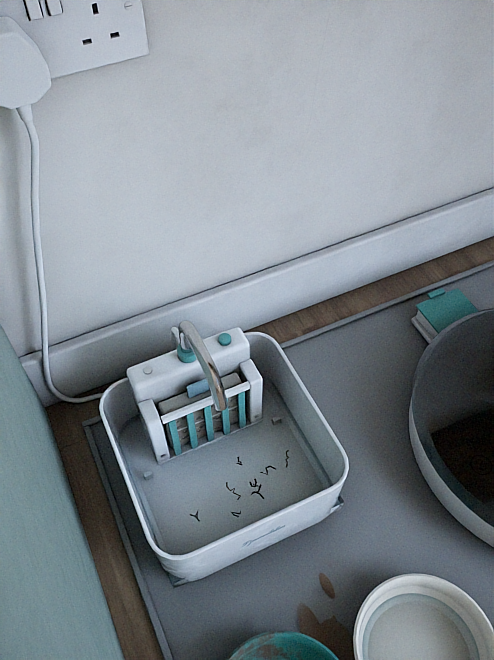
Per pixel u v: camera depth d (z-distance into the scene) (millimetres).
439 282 890
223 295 772
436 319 812
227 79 570
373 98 664
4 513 324
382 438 748
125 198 618
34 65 450
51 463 617
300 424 726
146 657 611
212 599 640
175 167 617
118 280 696
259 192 692
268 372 768
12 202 566
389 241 843
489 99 745
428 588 621
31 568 339
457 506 661
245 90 587
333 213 773
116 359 772
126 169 594
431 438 730
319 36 580
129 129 564
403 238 852
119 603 642
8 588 275
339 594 642
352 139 695
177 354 664
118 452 638
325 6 560
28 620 289
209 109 585
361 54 615
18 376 617
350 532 680
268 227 740
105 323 738
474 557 663
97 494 713
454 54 669
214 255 735
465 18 639
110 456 738
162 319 755
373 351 825
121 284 703
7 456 394
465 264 921
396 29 612
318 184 724
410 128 722
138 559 665
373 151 724
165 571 648
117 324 740
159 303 754
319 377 801
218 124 602
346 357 820
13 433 452
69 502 645
